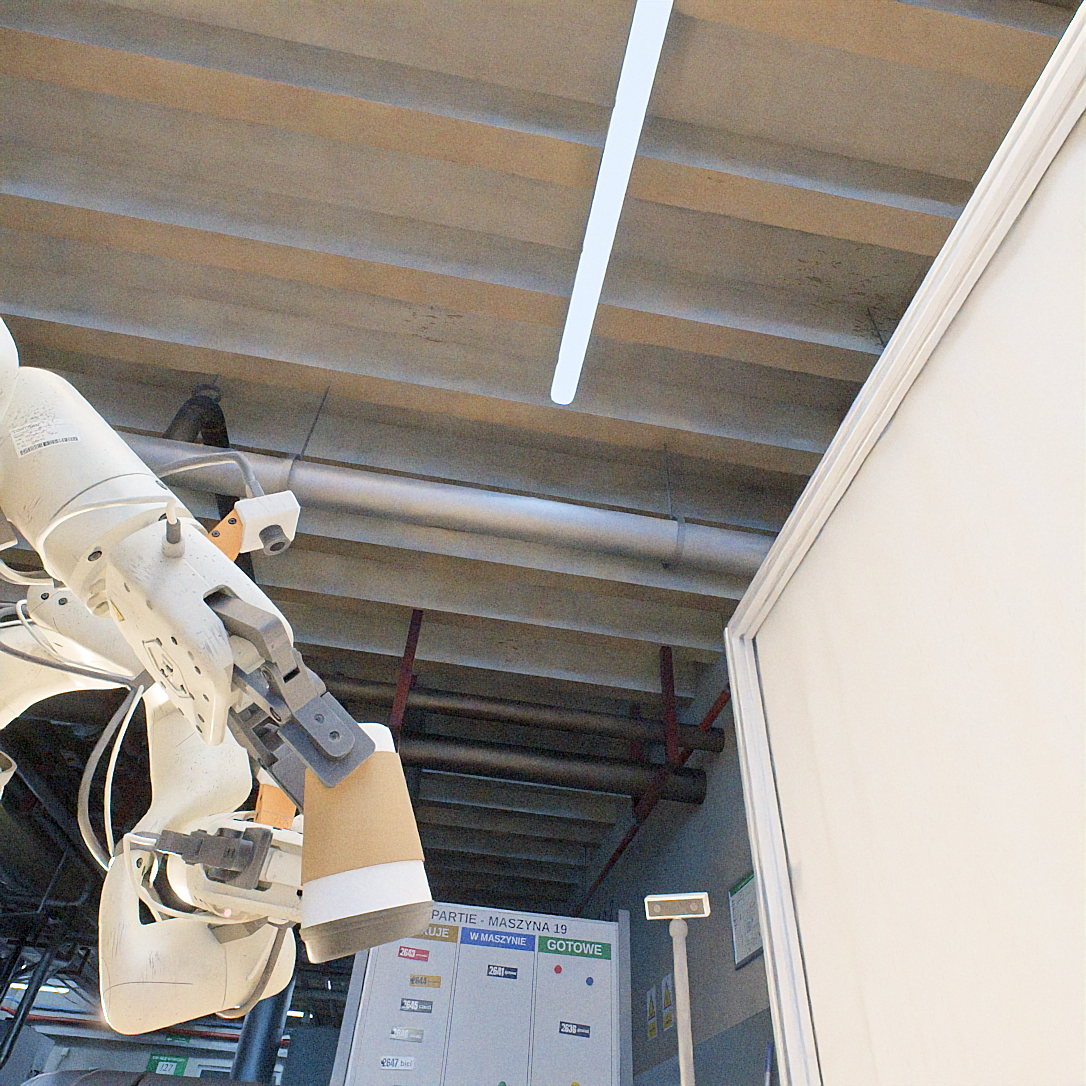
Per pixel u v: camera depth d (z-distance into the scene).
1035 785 0.732
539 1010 2.955
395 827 0.384
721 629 4.072
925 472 0.984
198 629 0.376
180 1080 2.850
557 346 2.950
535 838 6.055
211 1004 0.592
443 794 5.632
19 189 2.390
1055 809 0.701
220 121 2.410
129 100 2.380
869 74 2.210
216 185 2.544
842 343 2.614
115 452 0.436
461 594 3.941
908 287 2.687
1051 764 0.704
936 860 0.853
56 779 5.342
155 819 0.642
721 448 2.968
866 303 2.742
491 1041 2.863
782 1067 1.032
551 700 4.687
